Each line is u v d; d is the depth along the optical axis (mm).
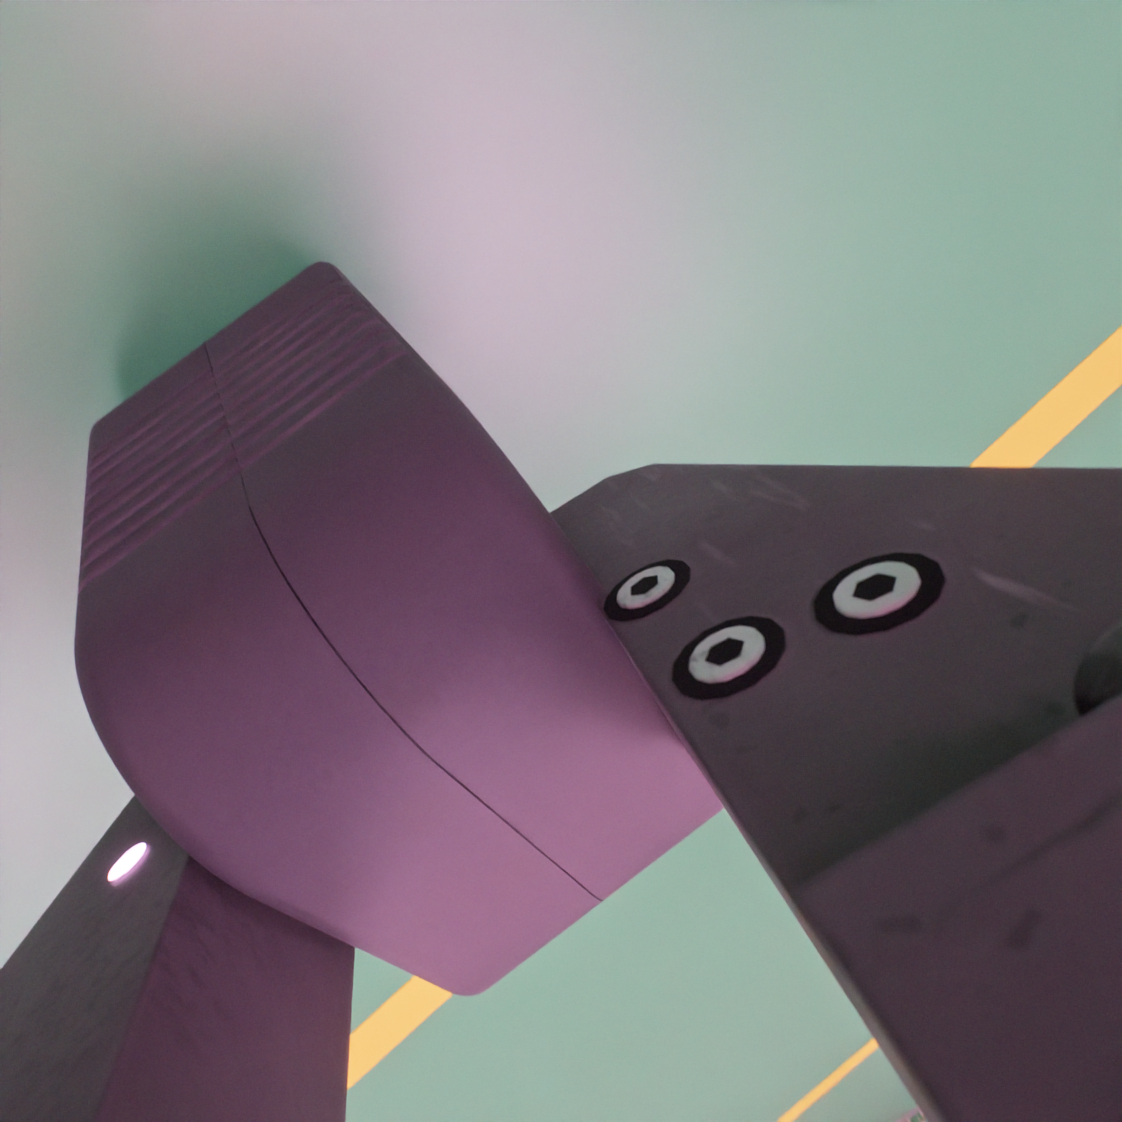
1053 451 236
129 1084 53
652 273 147
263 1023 68
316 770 67
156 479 89
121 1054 53
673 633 59
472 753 72
